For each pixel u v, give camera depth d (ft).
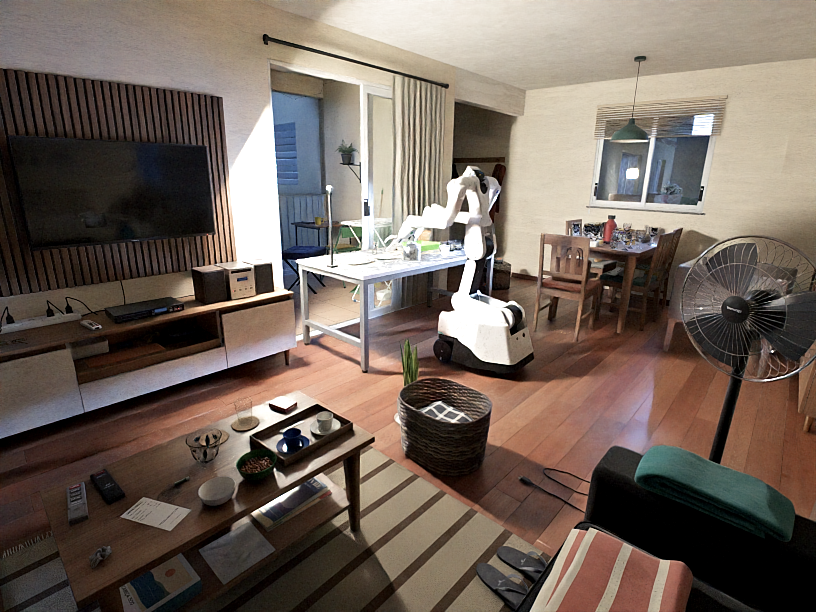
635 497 3.711
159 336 8.807
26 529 5.229
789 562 3.010
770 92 12.532
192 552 4.462
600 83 15.702
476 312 10.088
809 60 11.802
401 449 7.073
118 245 8.068
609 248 12.409
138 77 7.780
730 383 4.150
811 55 11.515
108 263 7.972
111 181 7.540
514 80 15.949
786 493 6.109
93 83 7.264
